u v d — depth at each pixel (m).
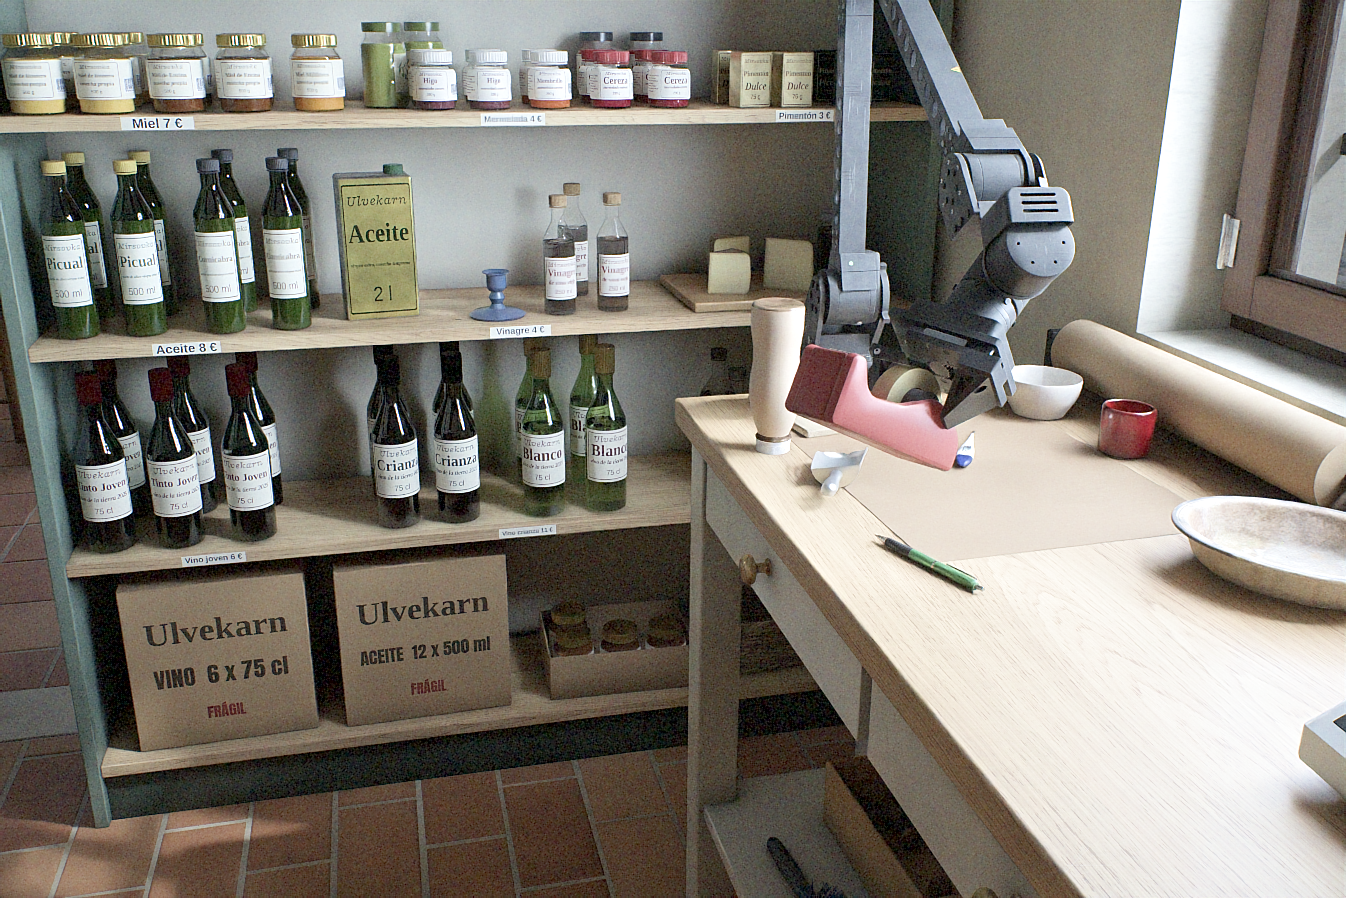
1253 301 1.529
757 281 2.256
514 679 2.367
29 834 2.099
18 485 3.643
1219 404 1.338
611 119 1.929
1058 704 0.906
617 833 2.115
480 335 1.993
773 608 1.342
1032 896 0.815
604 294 2.078
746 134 2.305
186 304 2.126
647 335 2.389
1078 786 0.809
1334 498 1.208
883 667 0.977
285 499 2.229
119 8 1.993
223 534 2.078
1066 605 1.059
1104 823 0.772
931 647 0.986
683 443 2.482
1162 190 1.557
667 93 1.957
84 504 1.972
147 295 1.888
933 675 0.944
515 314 2.037
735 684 1.709
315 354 2.250
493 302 2.045
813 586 1.130
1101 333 1.583
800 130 2.327
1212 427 1.338
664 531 2.537
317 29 2.072
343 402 2.291
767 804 1.765
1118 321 1.657
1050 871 0.740
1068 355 1.611
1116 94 1.626
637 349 2.393
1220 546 1.076
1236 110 1.545
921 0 1.220
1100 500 1.289
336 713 2.248
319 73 1.828
